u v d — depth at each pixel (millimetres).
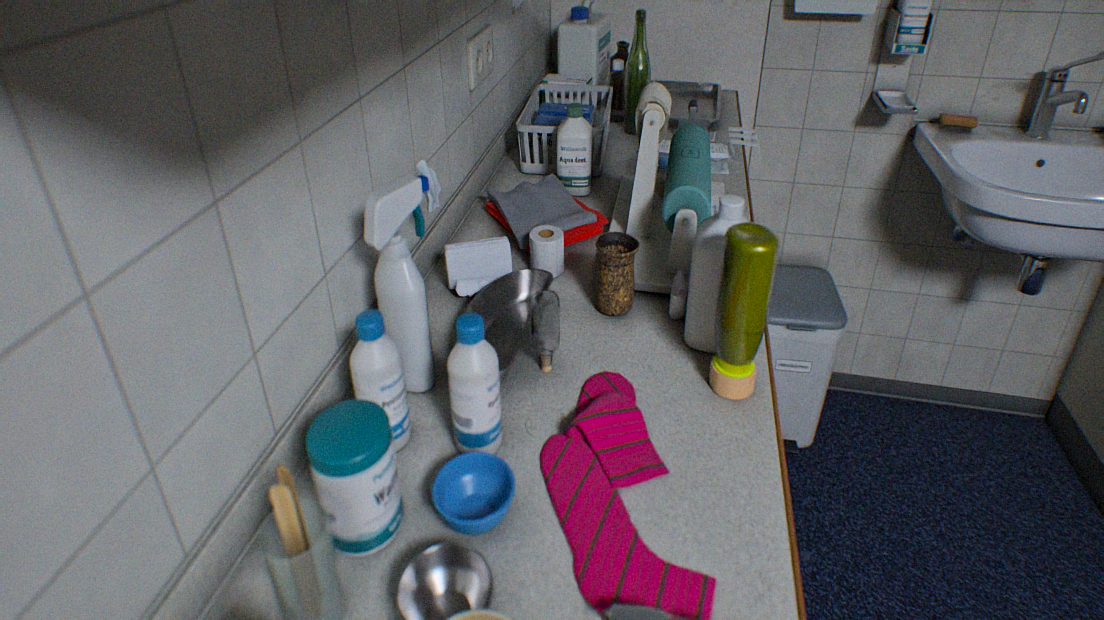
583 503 708
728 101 1850
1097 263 1913
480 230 1240
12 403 429
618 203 1271
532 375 893
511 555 664
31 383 441
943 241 1986
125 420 521
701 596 618
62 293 458
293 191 723
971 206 1525
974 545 1775
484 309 988
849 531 1818
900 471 1990
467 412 736
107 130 483
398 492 677
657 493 725
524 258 1151
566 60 1785
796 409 2004
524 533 685
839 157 1947
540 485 737
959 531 1812
